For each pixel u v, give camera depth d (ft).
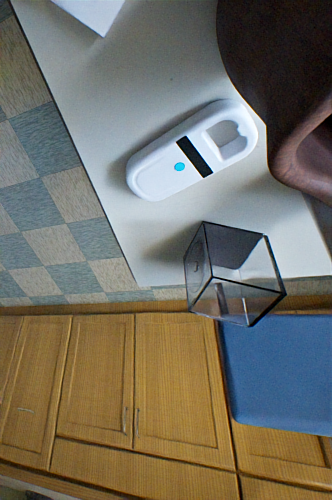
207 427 4.291
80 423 5.108
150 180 1.123
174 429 4.455
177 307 5.840
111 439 4.729
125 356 5.436
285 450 3.792
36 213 5.339
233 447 4.066
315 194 0.421
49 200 5.050
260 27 0.479
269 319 2.061
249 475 3.833
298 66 0.389
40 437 5.269
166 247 1.436
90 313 6.419
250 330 2.069
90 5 0.808
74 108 1.097
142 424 4.661
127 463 4.447
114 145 1.153
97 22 0.830
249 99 0.552
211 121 0.927
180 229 1.341
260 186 1.110
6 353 6.731
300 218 1.153
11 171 4.845
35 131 4.244
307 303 4.883
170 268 1.525
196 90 0.953
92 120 1.109
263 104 0.471
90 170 1.258
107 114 1.080
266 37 0.463
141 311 6.135
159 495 4.064
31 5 0.916
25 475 4.938
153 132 1.080
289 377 1.822
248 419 1.794
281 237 1.232
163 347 5.251
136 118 1.062
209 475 3.959
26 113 4.095
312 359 1.829
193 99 0.973
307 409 1.700
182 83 0.950
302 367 1.825
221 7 0.619
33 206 5.242
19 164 4.708
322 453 3.632
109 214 1.391
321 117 0.357
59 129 4.125
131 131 1.099
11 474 5.047
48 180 4.770
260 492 3.653
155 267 1.549
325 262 1.257
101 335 5.936
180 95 0.975
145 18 0.863
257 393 1.841
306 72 0.372
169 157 1.042
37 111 4.033
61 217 5.243
